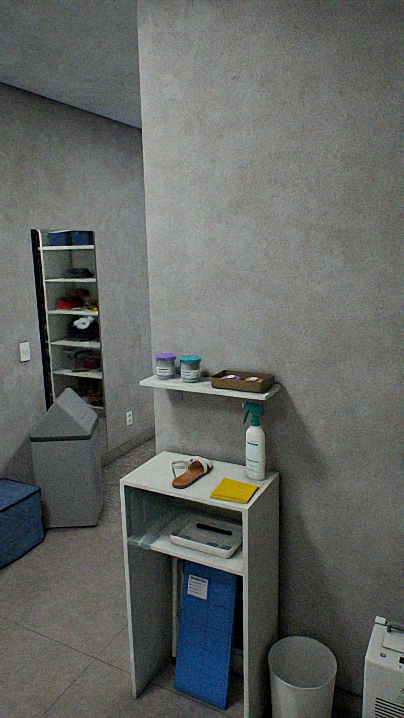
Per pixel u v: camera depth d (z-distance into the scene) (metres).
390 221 1.569
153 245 1.973
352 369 1.710
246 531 1.651
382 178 1.557
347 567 1.855
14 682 2.136
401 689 1.560
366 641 1.876
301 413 1.823
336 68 1.557
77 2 2.106
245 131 1.723
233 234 1.813
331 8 1.533
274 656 1.920
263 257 1.778
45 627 2.445
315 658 1.943
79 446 3.202
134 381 4.563
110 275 4.153
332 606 1.913
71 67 2.848
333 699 1.974
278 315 1.793
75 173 3.711
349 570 1.853
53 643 2.344
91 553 3.035
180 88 1.801
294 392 1.821
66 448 3.201
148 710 1.992
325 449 1.808
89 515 3.299
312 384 1.784
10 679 2.151
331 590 1.902
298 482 1.880
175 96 1.815
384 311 1.627
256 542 1.731
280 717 1.812
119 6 2.149
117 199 4.159
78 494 3.267
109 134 4.011
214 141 1.780
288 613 2.008
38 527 3.116
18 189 3.268
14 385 3.359
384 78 1.503
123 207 4.236
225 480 1.797
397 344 1.628
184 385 1.855
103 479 4.014
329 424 1.783
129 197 4.298
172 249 1.938
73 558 2.989
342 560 1.859
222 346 1.918
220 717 1.955
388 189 1.555
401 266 1.579
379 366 1.667
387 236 1.581
